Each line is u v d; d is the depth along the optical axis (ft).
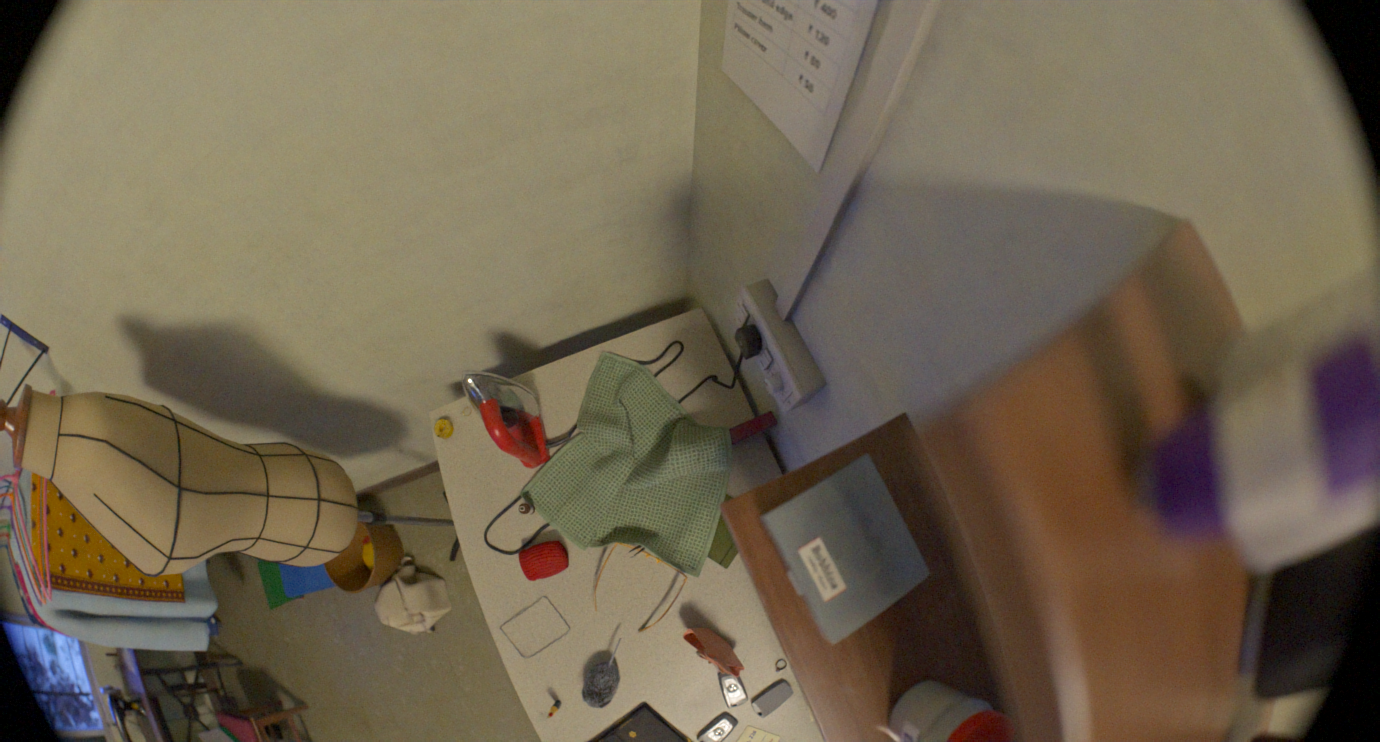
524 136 1.540
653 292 3.222
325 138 1.034
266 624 3.607
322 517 1.620
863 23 0.672
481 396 1.937
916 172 0.783
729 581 2.259
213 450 1.018
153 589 1.042
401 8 0.792
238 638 3.356
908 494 1.071
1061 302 0.546
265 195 1.034
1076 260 0.485
